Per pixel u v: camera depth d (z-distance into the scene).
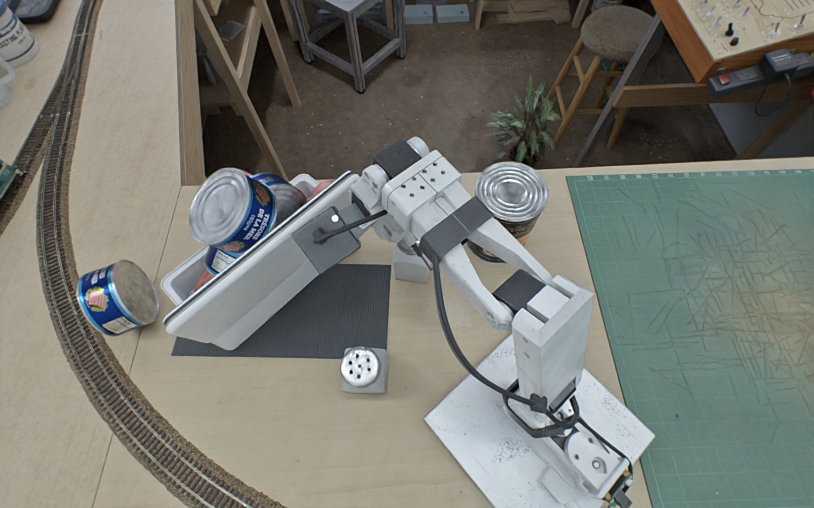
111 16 0.812
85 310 0.435
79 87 0.707
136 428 0.444
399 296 0.523
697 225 0.568
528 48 2.363
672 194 0.594
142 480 0.426
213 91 1.420
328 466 0.431
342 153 1.990
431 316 0.510
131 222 0.579
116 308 0.442
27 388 0.471
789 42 0.826
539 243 0.559
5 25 0.697
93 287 0.440
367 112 2.123
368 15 2.429
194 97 0.791
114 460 0.435
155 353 0.490
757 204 0.584
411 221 0.282
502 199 0.456
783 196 0.591
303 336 0.496
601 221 0.572
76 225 0.577
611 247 0.552
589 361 0.482
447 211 0.284
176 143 0.650
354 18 1.818
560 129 1.896
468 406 0.446
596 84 2.214
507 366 0.466
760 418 0.449
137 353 0.490
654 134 2.038
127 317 0.451
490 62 2.306
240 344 0.491
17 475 0.429
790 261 0.541
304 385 0.471
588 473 0.351
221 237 0.388
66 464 0.434
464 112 2.119
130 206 0.592
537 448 0.407
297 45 2.387
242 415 0.456
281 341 0.493
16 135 0.660
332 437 0.445
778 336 0.492
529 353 0.249
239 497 0.414
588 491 0.357
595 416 0.441
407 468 0.430
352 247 0.325
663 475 0.423
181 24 0.839
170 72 0.731
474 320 0.507
